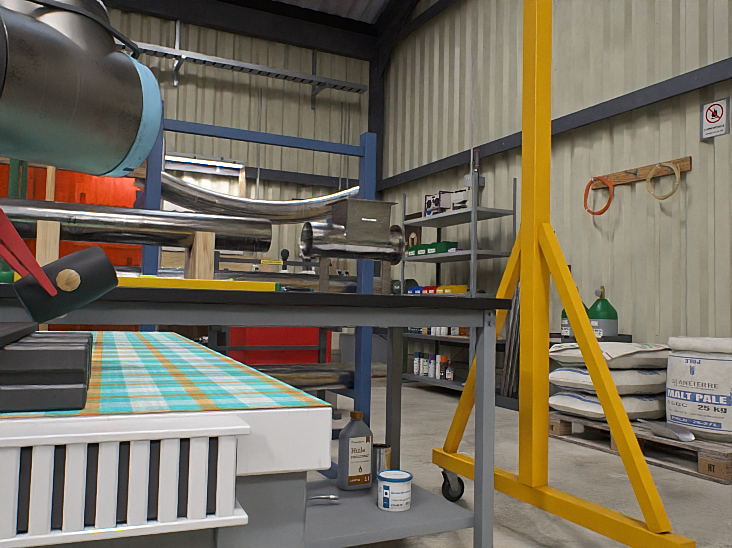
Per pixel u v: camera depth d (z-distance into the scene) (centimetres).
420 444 367.9
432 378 602.4
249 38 746.8
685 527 236.1
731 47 402.4
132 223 170.5
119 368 50.9
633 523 178.5
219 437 29.4
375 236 201.3
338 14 793.1
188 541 32.4
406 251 749.0
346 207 197.6
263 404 34.2
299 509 34.6
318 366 270.7
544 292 217.4
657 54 454.2
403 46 777.0
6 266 206.1
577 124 499.0
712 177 412.7
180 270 244.9
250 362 473.2
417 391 600.1
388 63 809.9
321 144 265.6
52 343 32.9
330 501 190.3
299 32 762.0
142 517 28.0
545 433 215.3
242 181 723.9
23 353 30.3
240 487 33.5
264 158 750.5
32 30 39.2
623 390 366.5
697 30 422.5
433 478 295.3
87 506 27.5
